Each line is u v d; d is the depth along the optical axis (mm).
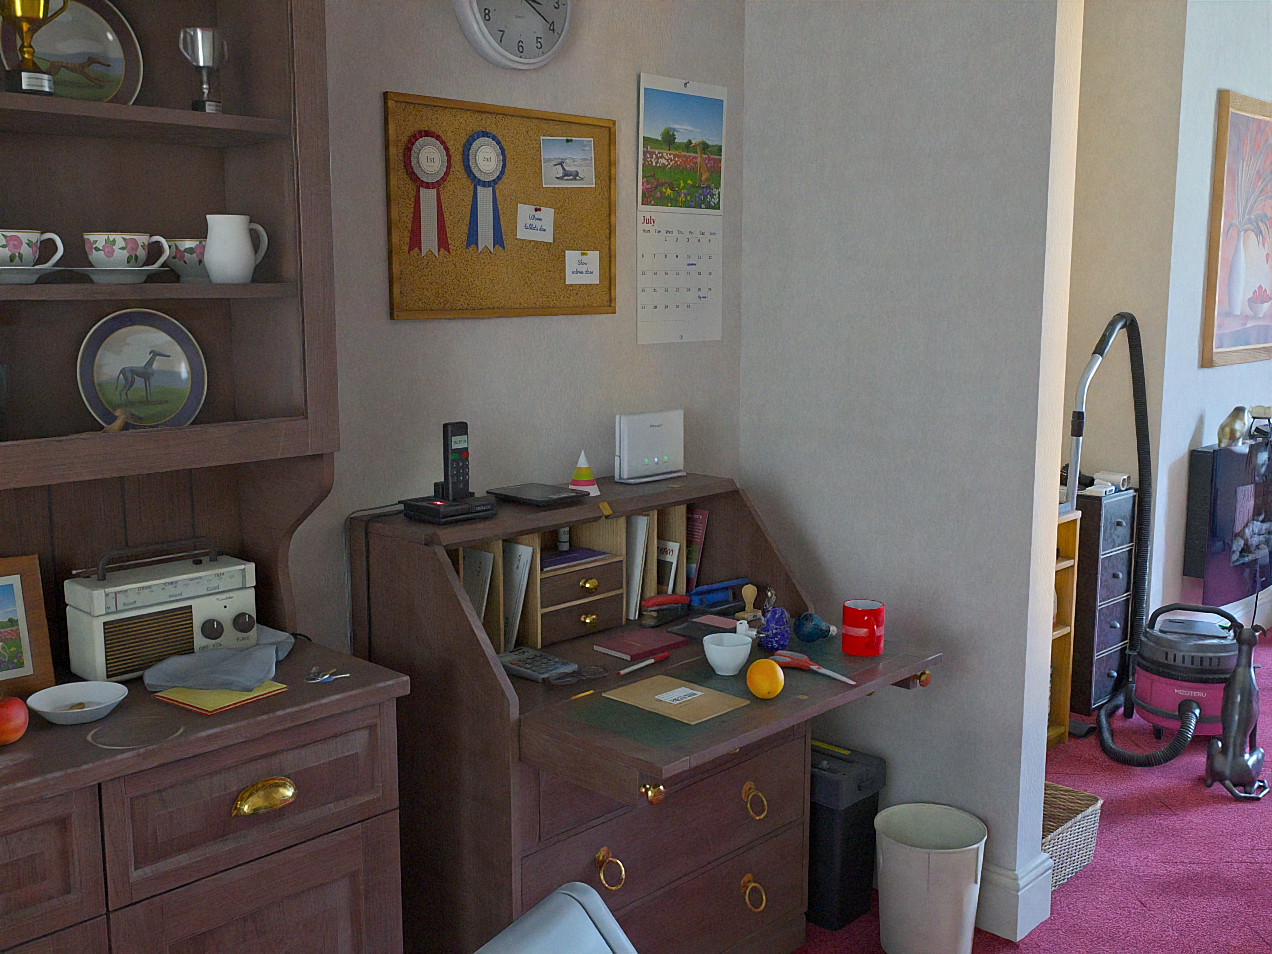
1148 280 4282
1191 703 3888
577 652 2463
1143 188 4261
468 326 2550
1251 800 3586
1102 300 4398
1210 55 4285
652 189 2888
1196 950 2785
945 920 2683
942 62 2721
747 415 3194
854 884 2884
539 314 2664
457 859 2234
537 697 2198
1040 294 2625
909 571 2915
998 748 2806
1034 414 2663
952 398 2791
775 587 2737
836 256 2960
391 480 2452
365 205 2346
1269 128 4721
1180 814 3492
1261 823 3435
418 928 2342
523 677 2301
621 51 2780
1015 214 2644
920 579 2897
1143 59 4215
